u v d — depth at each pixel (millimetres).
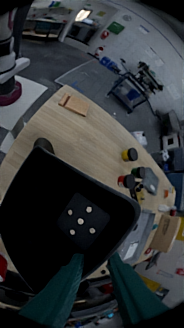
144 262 1504
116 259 54
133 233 460
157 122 3135
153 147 2466
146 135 2344
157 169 680
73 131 372
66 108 368
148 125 2558
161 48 817
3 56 109
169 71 1361
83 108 391
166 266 911
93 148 404
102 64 2105
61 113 358
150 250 511
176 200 1526
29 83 388
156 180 622
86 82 1616
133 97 1807
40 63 1177
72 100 371
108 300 553
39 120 314
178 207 1398
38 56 1158
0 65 132
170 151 2344
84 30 1392
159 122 3299
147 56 1337
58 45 1465
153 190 559
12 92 304
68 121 368
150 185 557
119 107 1945
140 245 468
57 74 1328
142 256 514
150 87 1314
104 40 1334
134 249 456
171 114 2520
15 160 262
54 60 1336
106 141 443
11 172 251
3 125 320
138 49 1254
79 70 1600
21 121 585
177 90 1734
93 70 1825
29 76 1071
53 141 331
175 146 2097
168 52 796
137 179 520
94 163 396
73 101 373
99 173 401
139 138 1472
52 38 1371
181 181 1606
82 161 373
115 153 460
